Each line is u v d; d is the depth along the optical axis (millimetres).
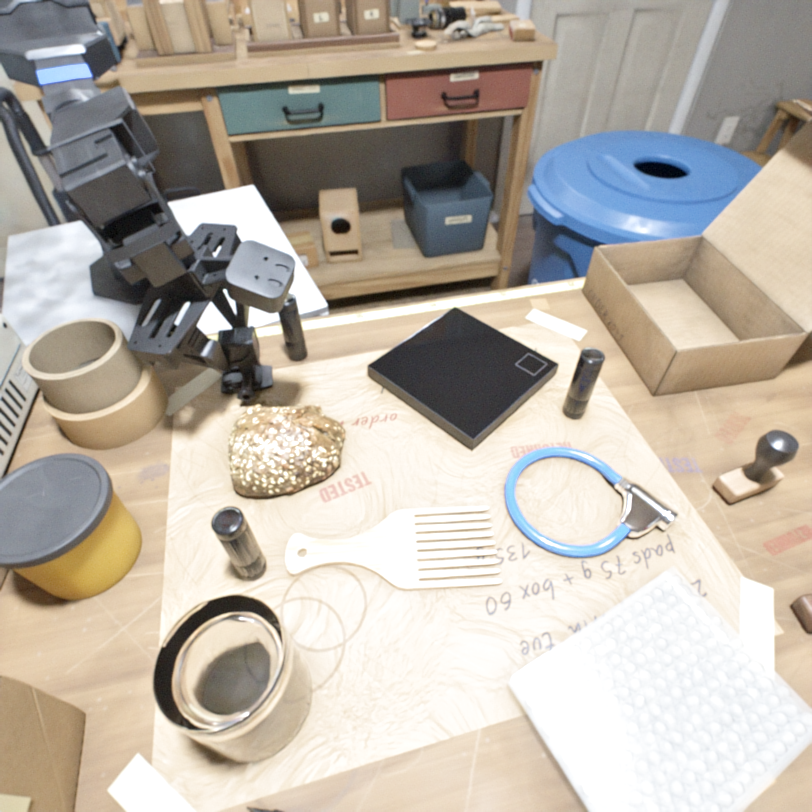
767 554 440
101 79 1261
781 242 568
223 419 544
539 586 422
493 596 416
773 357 548
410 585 415
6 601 416
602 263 628
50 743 315
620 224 1087
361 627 400
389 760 343
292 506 473
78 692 371
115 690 372
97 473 397
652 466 501
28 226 2085
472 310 668
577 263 1194
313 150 2101
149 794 331
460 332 610
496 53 1421
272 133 1471
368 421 541
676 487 485
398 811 325
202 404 559
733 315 624
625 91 2226
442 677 376
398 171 2246
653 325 544
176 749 347
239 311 527
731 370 552
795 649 389
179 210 1045
